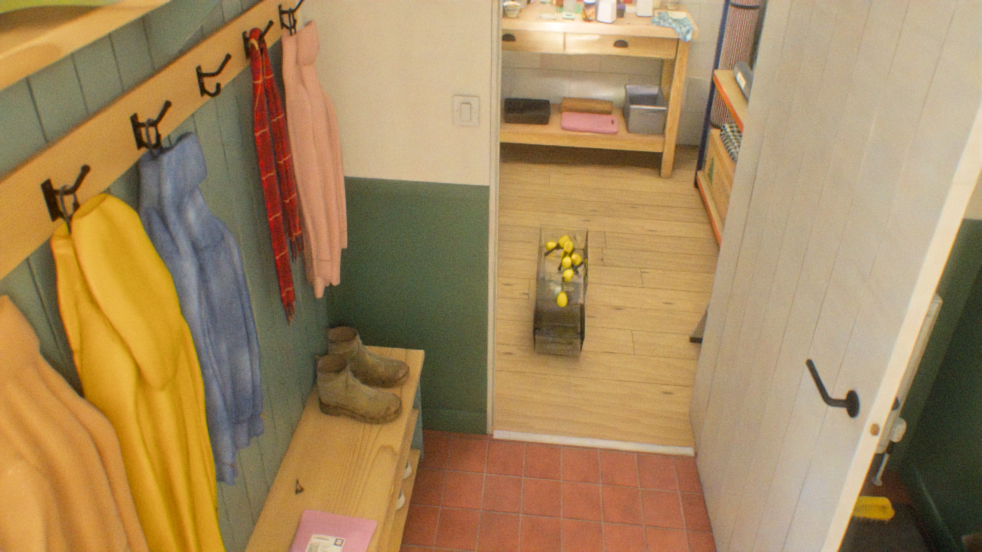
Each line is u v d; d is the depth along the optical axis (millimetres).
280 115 1684
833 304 1523
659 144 4489
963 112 1095
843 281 1480
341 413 2118
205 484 1282
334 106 2128
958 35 1115
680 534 2372
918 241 1207
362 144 2180
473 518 2400
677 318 3353
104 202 976
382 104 2112
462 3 1950
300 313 2069
